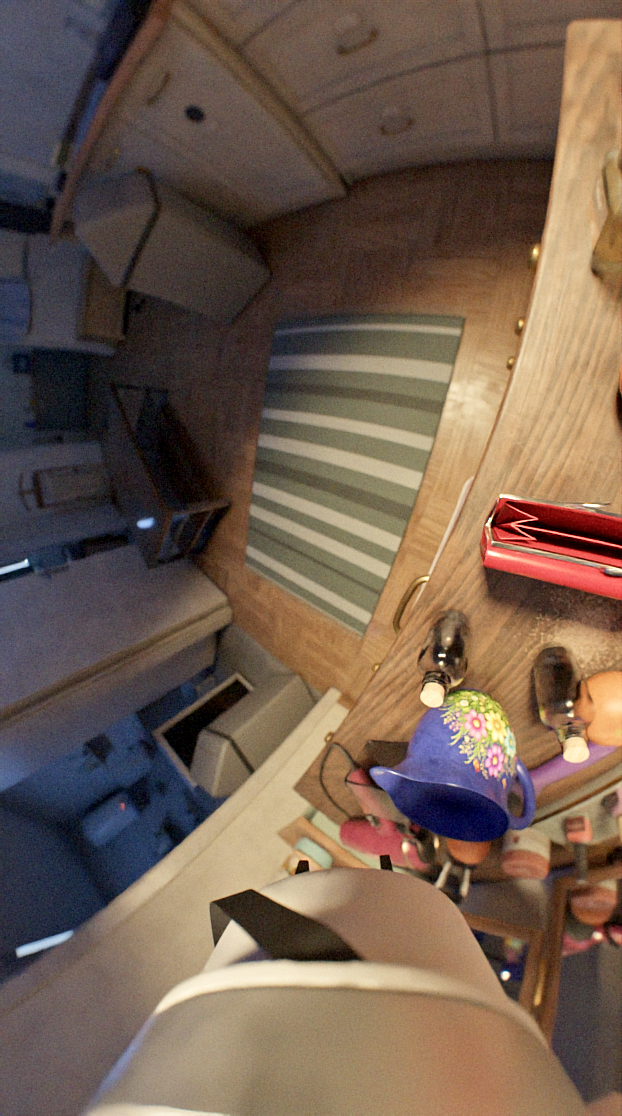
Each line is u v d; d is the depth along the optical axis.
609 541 0.112
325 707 1.301
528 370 0.130
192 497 1.496
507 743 0.148
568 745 0.096
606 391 0.101
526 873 0.161
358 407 0.905
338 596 1.225
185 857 0.593
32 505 2.201
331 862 0.472
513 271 0.439
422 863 0.247
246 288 0.928
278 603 1.519
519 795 0.188
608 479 0.117
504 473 0.164
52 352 2.391
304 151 0.384
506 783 0.128
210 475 1.587
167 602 1.611
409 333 0.700
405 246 0.578
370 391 0.856
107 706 1.353
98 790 2.187
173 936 0.370
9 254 0.883
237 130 0.302
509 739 0.152
